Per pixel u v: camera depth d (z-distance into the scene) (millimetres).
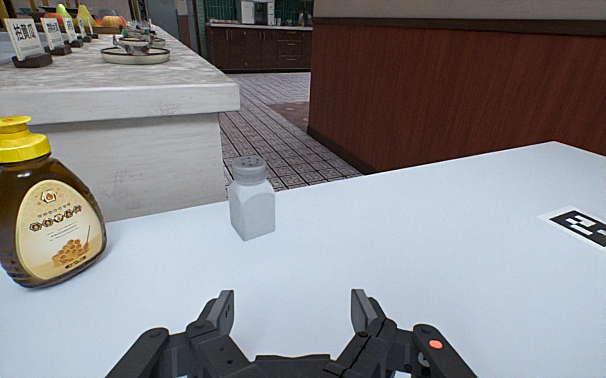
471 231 419
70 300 290
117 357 244
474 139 1428
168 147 440
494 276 343
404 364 141
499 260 368
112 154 412
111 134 402
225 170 2230
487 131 1364
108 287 305
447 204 481
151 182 451
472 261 364
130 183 439
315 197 482
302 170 2288
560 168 632
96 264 333
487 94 1337
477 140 1415
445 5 1451
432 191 517
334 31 2339
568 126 1089
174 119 427
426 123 1671
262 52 6228
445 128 1564
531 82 1173
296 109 3892
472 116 1418
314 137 2916
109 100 372
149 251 355
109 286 307
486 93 1340
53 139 377
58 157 387
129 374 112
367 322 156
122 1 5463
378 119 2035
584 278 347
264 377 101
